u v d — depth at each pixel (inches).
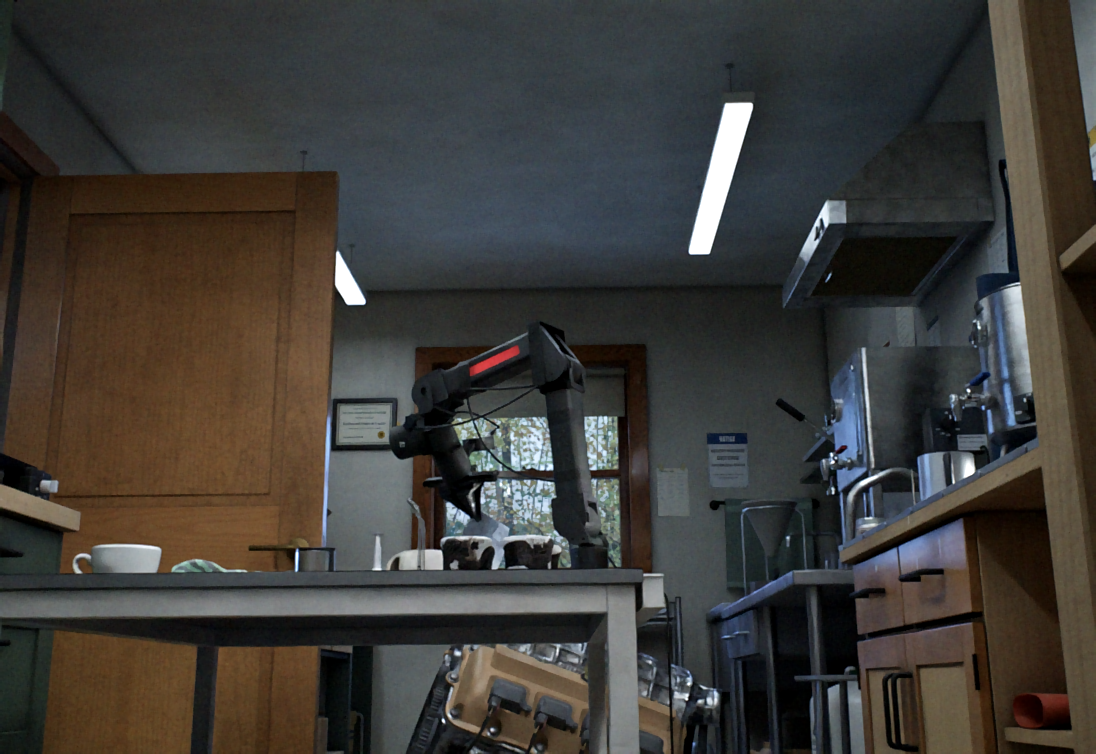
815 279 146.97
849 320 197.56
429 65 141.09
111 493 126.67
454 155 164.89
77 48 136.59
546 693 129.35
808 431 212.39
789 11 130.59
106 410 129.02
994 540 69.19
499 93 147.88
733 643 168.07
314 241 133.53
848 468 130.49
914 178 130.09
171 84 144.88
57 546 87.53
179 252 133.58
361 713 197.87
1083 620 29.53
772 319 217.86
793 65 141.94
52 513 84.52
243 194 135.13
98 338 131.14
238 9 129.12
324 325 130.97
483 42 136.20
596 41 136.24
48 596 60.54
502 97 148.89
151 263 133.30
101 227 134.51
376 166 168.10
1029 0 33.16
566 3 128.63
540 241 196.86
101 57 138.57
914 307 159.66
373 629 100.06
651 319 218.24
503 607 60.43
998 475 61.22
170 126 155.61
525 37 135.25
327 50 137.56
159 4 128.03
